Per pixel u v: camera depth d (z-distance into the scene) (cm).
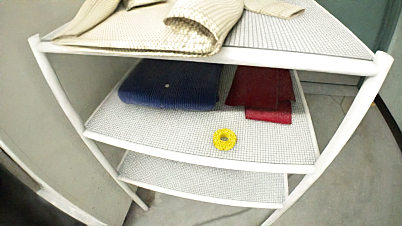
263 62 21.8
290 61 21.2
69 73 43.4
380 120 119.9
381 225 57.1
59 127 39.9
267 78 56.5
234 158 37.7
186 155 38.7
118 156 67.6
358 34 129.4
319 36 25.8
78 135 46.9
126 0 37.5
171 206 83.7
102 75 57.7
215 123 46.1
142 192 89.3
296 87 56.5
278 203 49.5
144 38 23.0
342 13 124.0
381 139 104.9
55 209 7.2
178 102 47.1
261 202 50.5
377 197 71.6
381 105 126.9
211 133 43.5
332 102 143.1
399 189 70.1
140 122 46.3
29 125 30.6
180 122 46.5
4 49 24.1
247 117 45.9
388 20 111.0
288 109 47.2
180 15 19.9
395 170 81.7
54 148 37.5
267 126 44.6
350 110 24.8
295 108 49.1
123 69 69.9
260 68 61.3
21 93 28.8
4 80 24.5
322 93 153.1
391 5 104.1
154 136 42.7
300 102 50.9
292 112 47.9
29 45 30.3
